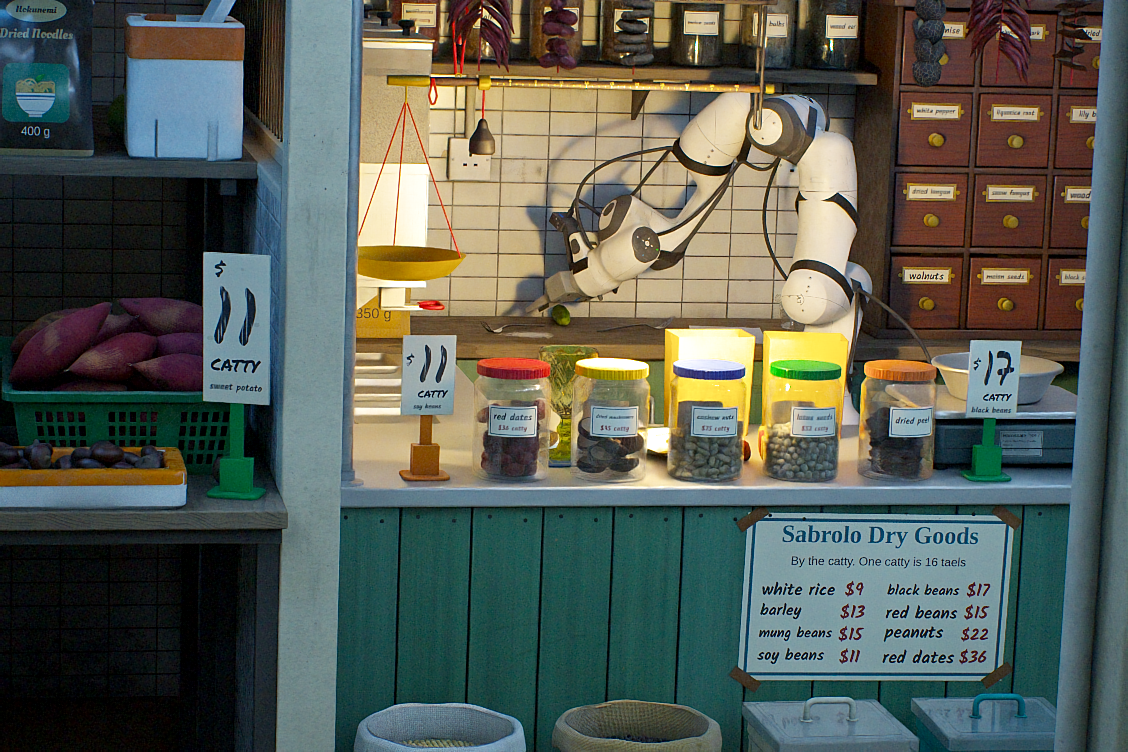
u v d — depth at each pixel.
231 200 4.503
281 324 3.874
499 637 4.309
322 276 3.827
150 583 6.065
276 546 3.884
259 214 4.220
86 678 6.075
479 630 4.301
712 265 6.172
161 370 3.926
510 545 4.288
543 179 6.072
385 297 4.876
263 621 3.898
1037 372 4.669
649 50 5.898
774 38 5.911
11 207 5.878
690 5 5.876
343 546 4.240
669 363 4.727
